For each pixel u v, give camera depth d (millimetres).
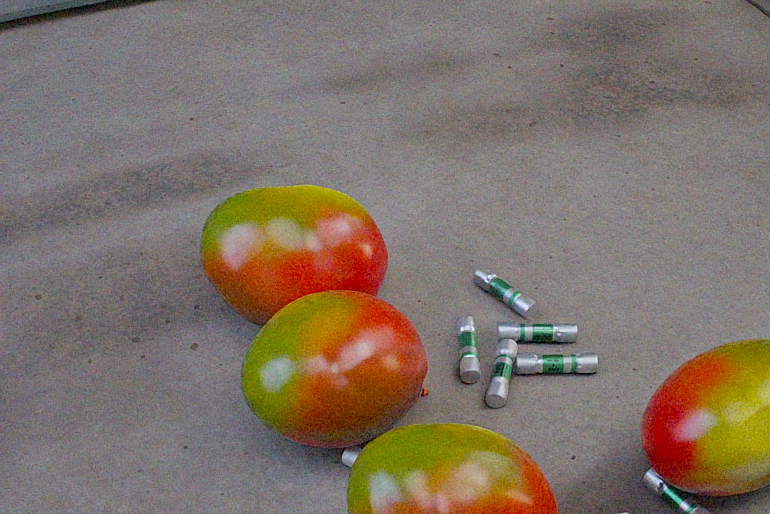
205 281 863
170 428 750
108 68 1110
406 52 1121
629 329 815
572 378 779
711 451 634
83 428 750
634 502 695
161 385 780
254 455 732
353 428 686
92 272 873
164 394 774
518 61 1105
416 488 584
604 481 709
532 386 774
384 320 710
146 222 920
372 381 682
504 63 1103
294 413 674
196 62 1114
